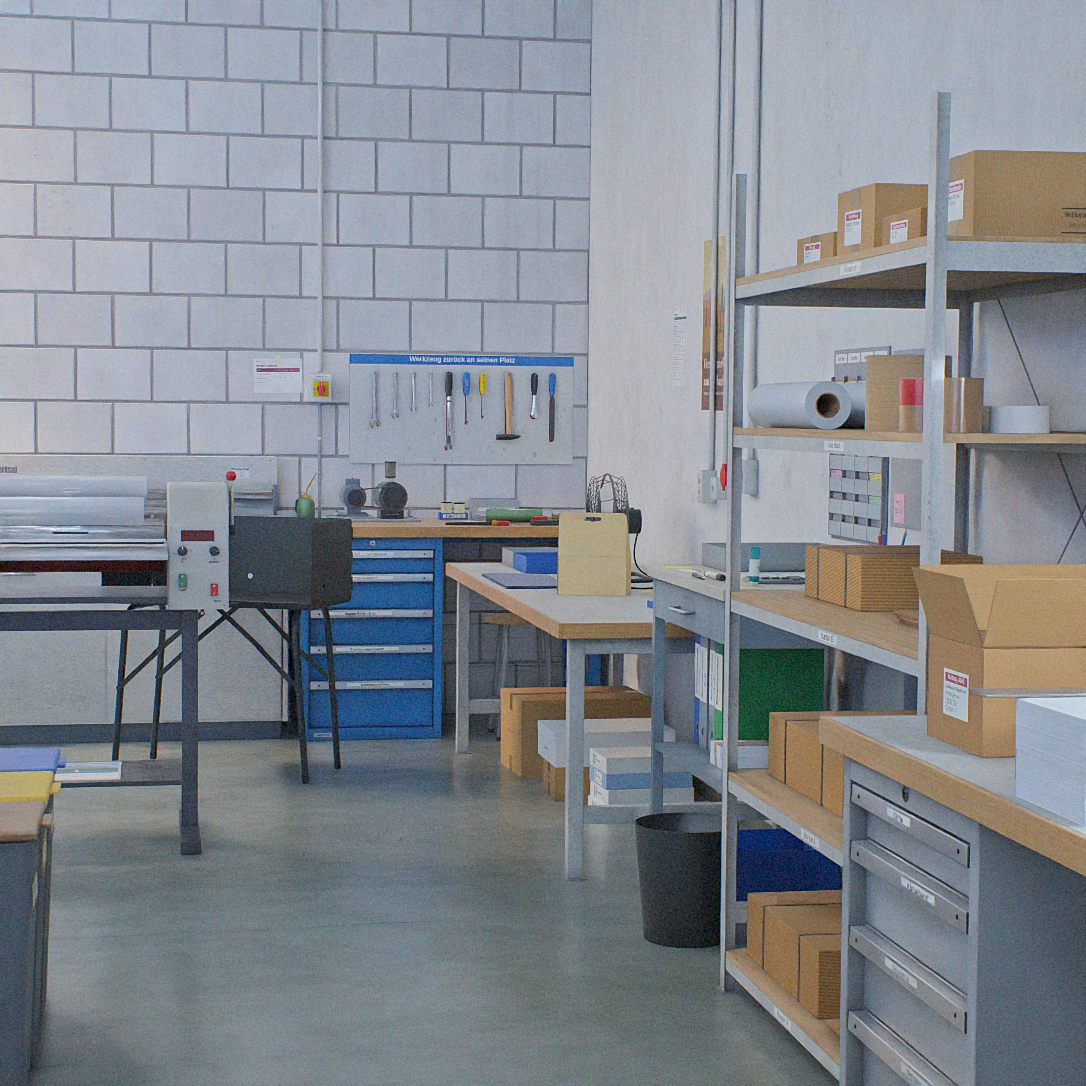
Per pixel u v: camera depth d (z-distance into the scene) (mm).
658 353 8149
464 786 7641
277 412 9232
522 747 7809
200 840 6452
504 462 9413
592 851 6530
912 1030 3263
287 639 8030
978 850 2925
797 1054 4484
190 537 6449
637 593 7069
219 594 6476
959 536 5005
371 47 9208
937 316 3636
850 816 3466
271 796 7410
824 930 4556
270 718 8668
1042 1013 2956
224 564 6473
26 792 4293
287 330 9218
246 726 8672
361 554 8649
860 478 5799
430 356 9325
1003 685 3105
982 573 3366
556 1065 4391
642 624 6083
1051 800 2688
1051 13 4585
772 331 6644
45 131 8985
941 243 3629
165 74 9059
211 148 9112
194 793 6659
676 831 5575
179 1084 4250
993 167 3751
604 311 9129
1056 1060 2964
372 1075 4315
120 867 6247
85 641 8513
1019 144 4751
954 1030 3092
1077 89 4455
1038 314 4648
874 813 3345
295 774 7862
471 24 9281
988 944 2935
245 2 9101
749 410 4944
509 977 5068
